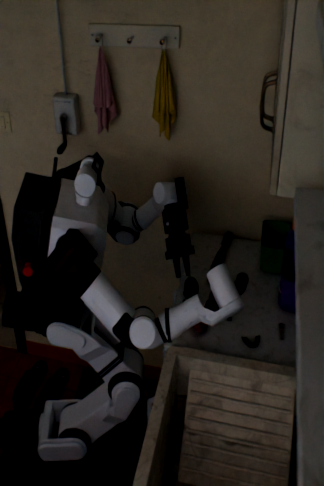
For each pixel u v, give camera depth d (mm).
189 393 1533
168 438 1507
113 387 1850
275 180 1258
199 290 1814
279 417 1463
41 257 1559
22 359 2769
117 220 1897
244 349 1585
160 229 2201
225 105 1875
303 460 644
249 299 1766
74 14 1875
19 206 1484
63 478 2023
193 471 1473
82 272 1371
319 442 663
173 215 1732
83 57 1942
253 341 1610
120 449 2091
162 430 1389
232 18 1730
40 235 1475
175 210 1734
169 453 1548
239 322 1679
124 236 1906
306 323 836
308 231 1042
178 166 2040
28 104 2100
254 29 1727
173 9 1770
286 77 1140
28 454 2019
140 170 2096
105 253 2343
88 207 1563
